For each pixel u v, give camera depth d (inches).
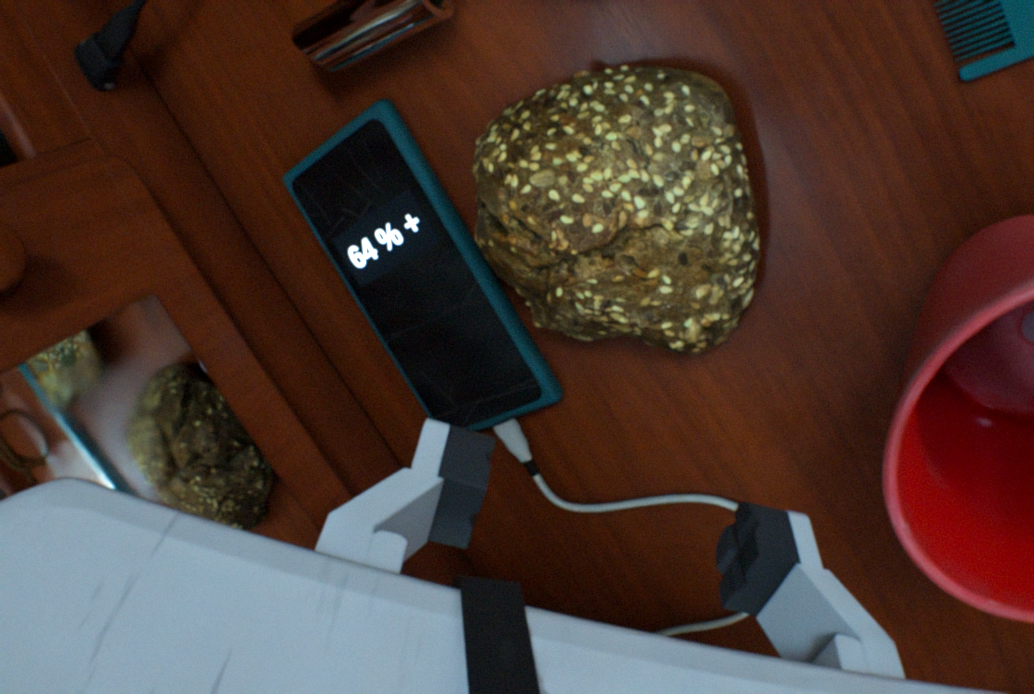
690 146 9.57
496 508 15.44
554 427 13.93
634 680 4.01
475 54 11.50
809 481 12.17
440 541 5.84
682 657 4.23
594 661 4.05
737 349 11.76
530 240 10.78
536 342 13.30
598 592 15.27
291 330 15.31
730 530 6.35
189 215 14.34
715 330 10.88
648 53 10.41
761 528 5.86
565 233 10.23
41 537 3.71
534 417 14.02
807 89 9.70
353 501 4.99
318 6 12.25
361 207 13.18
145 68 14.50
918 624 12.39
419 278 13.30
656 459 13.28
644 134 9.65
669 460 13.17
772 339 11.44
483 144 11.14
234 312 14.38
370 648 3.78
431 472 5.46
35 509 3.84
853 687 4.29
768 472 12.44
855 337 10.85
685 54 10.20
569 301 11.05
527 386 13.30
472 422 14.19
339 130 12.81
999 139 8.87
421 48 11.83
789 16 9.40
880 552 12.14
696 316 10.71
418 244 12.99
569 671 3.96
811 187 10.24
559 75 11.09
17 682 3.06
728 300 10.56
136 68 14.50
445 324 13.48
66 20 13.50
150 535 3.95
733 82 10.09
